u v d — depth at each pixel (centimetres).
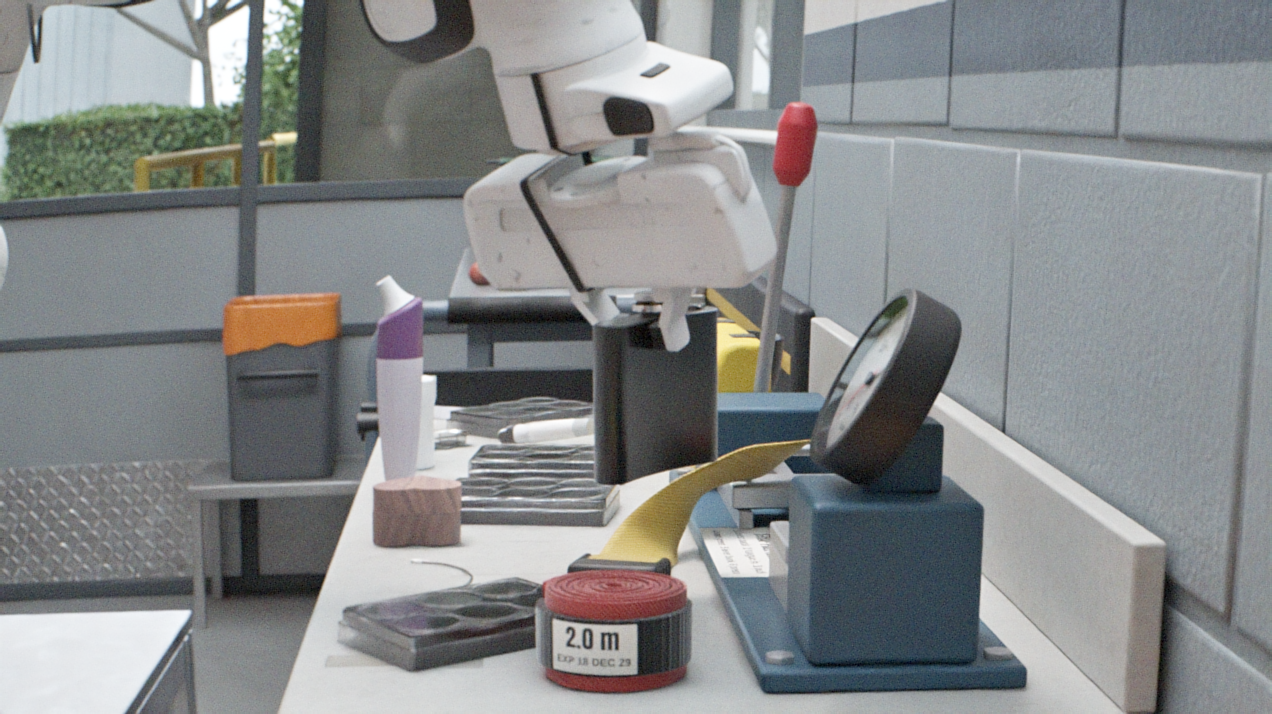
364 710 99.0
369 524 142.4
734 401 154.0
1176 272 101.5
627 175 110.0
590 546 137.6
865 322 186.7
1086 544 110.3
